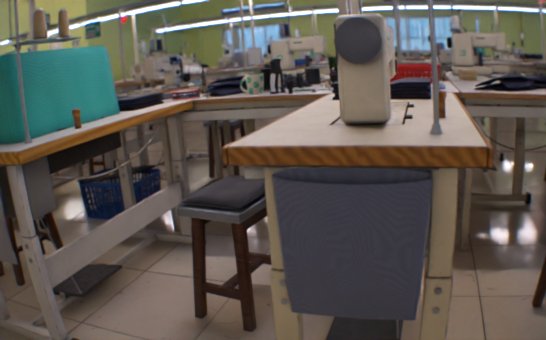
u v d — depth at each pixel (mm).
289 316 1045
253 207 1513
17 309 1702
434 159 822
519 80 1872
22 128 1371
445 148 810
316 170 903
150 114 1845
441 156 816
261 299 1778
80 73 1670
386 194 852
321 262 921
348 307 947
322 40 3262
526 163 3382
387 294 905
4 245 1286
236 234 1514
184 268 2096
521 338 1292
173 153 2235
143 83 6513
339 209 883
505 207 2489
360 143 889
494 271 1776
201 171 3927
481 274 1770
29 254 1309
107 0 11812
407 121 1116
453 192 855
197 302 1651
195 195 1560
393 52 1398
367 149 858
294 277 966
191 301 1790
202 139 5500
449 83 2269
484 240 2091
